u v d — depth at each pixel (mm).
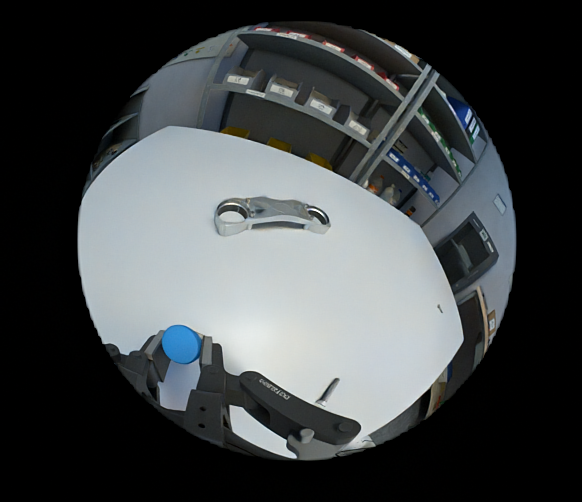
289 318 192
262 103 787
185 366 101
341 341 196
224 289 179
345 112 629
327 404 125
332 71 567
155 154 261
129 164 202
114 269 106
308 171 516
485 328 365
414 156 1052
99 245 98
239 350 141
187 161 295
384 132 616
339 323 215
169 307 132
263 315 180
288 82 586
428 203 1479
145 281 130
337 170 1235
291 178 429
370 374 171
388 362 193
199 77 510
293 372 146
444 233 1428
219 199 266
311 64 561
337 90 714
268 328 172
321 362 166
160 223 183
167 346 55
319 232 321
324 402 118
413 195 1408
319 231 318
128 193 172
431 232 1629
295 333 181
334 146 1069
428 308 345
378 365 185
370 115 823
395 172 1214
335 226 368
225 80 407
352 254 331
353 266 308
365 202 574
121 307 91
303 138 1020
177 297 144
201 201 245
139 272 130
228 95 682
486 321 389
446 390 492
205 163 317
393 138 633
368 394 145
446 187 1257
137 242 147
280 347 162
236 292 184
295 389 131
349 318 227
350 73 479
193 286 162
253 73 515
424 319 306
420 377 182
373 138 887
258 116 863
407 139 938
